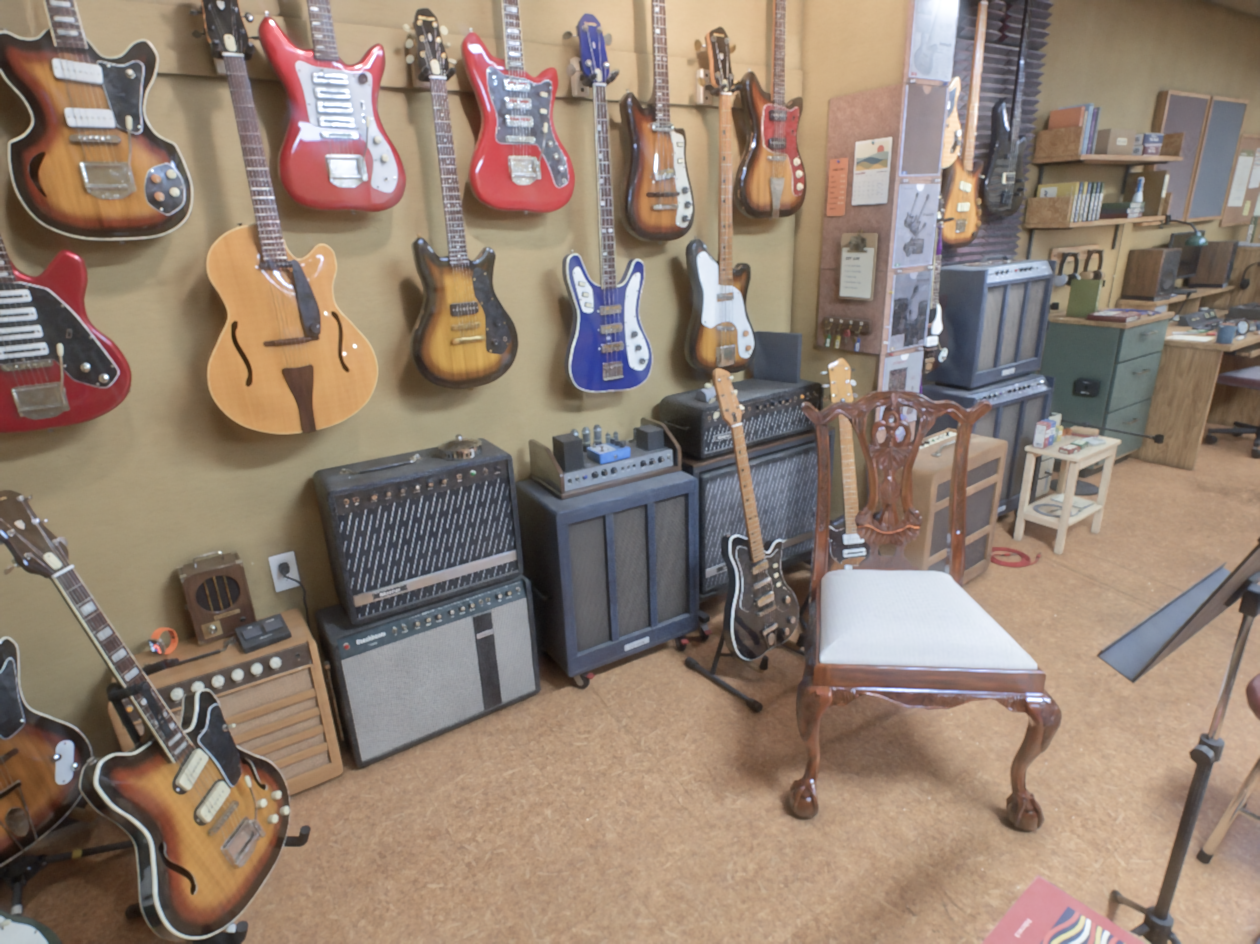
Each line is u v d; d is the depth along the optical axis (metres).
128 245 1.713
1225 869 1.689
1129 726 2.161
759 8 2.526
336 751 2.059
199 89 1.711
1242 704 2.233
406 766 2.130
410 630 2.096
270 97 1.793
